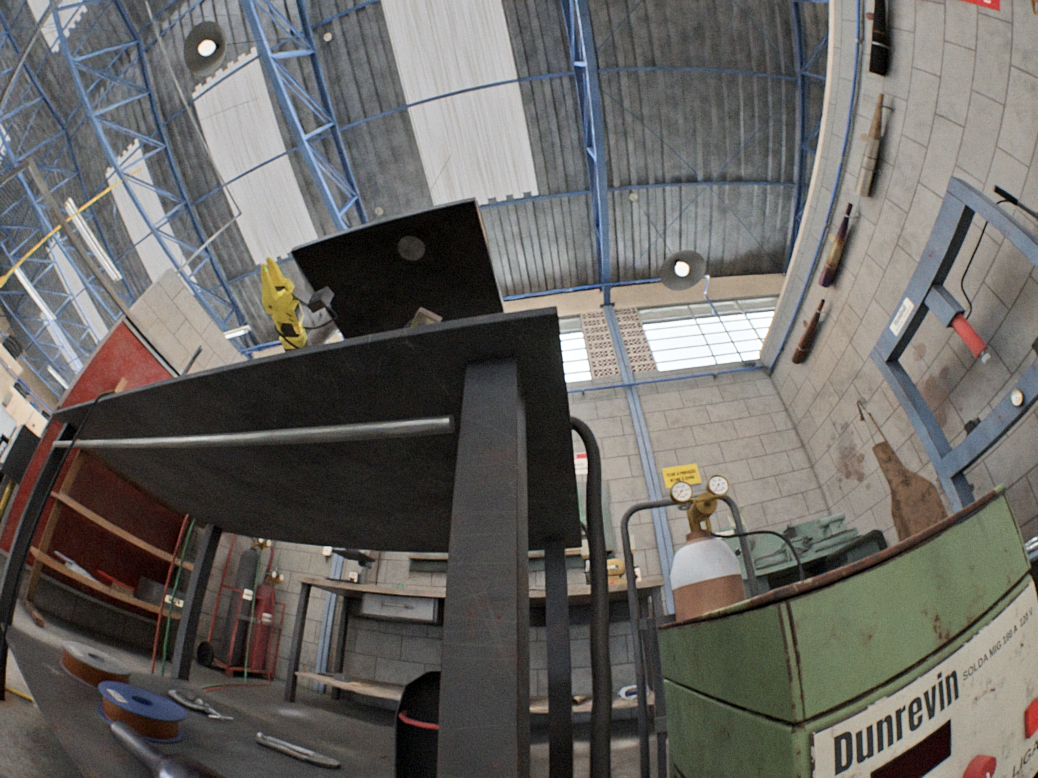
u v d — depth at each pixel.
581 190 3.679
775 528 2.196
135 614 1.256
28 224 3.072
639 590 1.744
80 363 5.638
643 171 3.515
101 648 0.773
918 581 0.141
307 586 1.969
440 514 0.702
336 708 1.585
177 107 2.708
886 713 0.090
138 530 1.517
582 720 1.664
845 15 0.868
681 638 0.399
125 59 1.976
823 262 2.014
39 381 6.056
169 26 1.921
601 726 0.209
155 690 0.441
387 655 2.123
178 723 0.312
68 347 5.303
